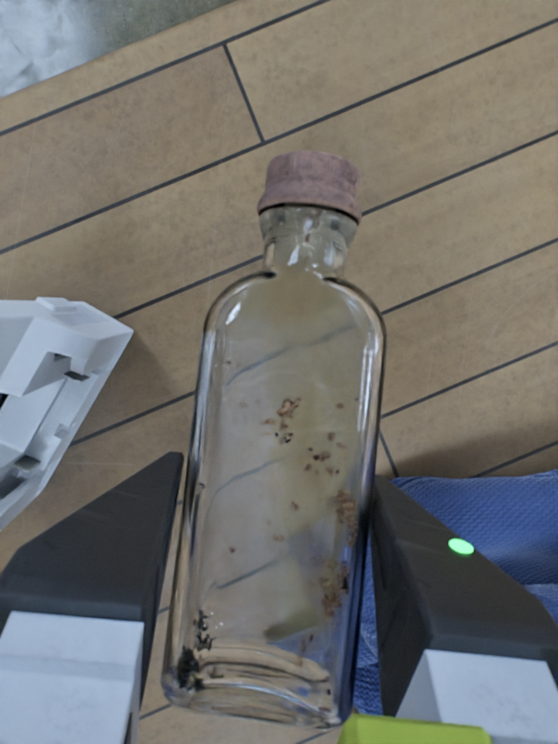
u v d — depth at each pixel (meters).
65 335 0.178
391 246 0.260
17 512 0.229
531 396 0.271
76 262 0.253
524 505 0.232
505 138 0.258
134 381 0.260
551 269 0.266
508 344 0.268
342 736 0.093
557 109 0.258
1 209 0.249
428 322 0.265
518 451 0.273
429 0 0.250
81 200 0.250
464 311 0.265
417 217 0.260
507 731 0.100
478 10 0.252
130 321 0.257
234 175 0.253
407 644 0.120
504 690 0.106
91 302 0.255
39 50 1.083
